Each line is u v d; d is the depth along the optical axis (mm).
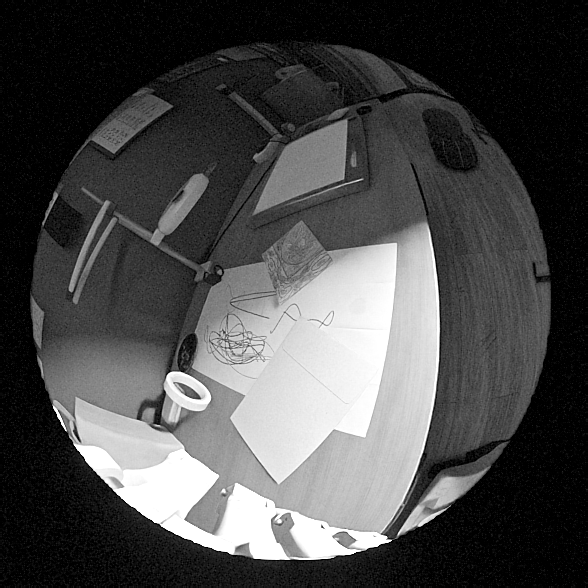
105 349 461
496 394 605
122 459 263
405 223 316
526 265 648
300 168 549
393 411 221
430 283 256
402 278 286
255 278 495
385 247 323
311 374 311
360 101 2784
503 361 646
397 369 242
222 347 466
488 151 918
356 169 401
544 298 468
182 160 676
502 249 811
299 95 993
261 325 419
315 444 257
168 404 476
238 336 448
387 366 252
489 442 485
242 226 660
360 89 2167
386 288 296
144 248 585
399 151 388
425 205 519
